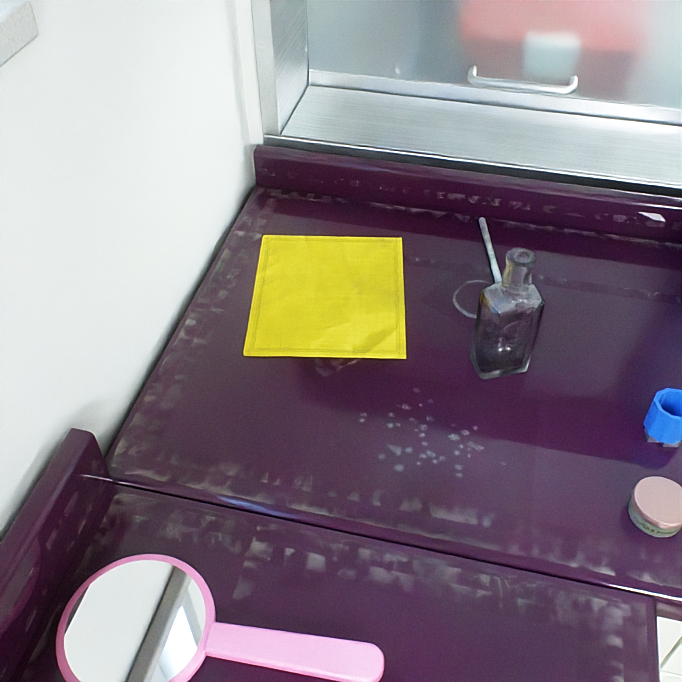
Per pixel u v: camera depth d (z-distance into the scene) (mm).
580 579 560
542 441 645
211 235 840
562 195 828
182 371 703
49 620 537
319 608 543
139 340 702
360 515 596
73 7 513
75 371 596
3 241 480
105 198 597
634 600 546
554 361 710
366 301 766
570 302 767
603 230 847
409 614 539
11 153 473
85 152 557
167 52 661
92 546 578
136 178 643
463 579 558
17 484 541
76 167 549
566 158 854
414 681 507
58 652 513
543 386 688
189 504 603
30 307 521
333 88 971
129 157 625
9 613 494
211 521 592
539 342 727
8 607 492
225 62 797
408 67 937
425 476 621
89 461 569
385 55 933
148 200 672
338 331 735
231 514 597
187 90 715
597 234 844
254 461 632
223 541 580
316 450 640
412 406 673
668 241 835
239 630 520
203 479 620
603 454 635
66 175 538
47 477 539
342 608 542
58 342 564
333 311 755
